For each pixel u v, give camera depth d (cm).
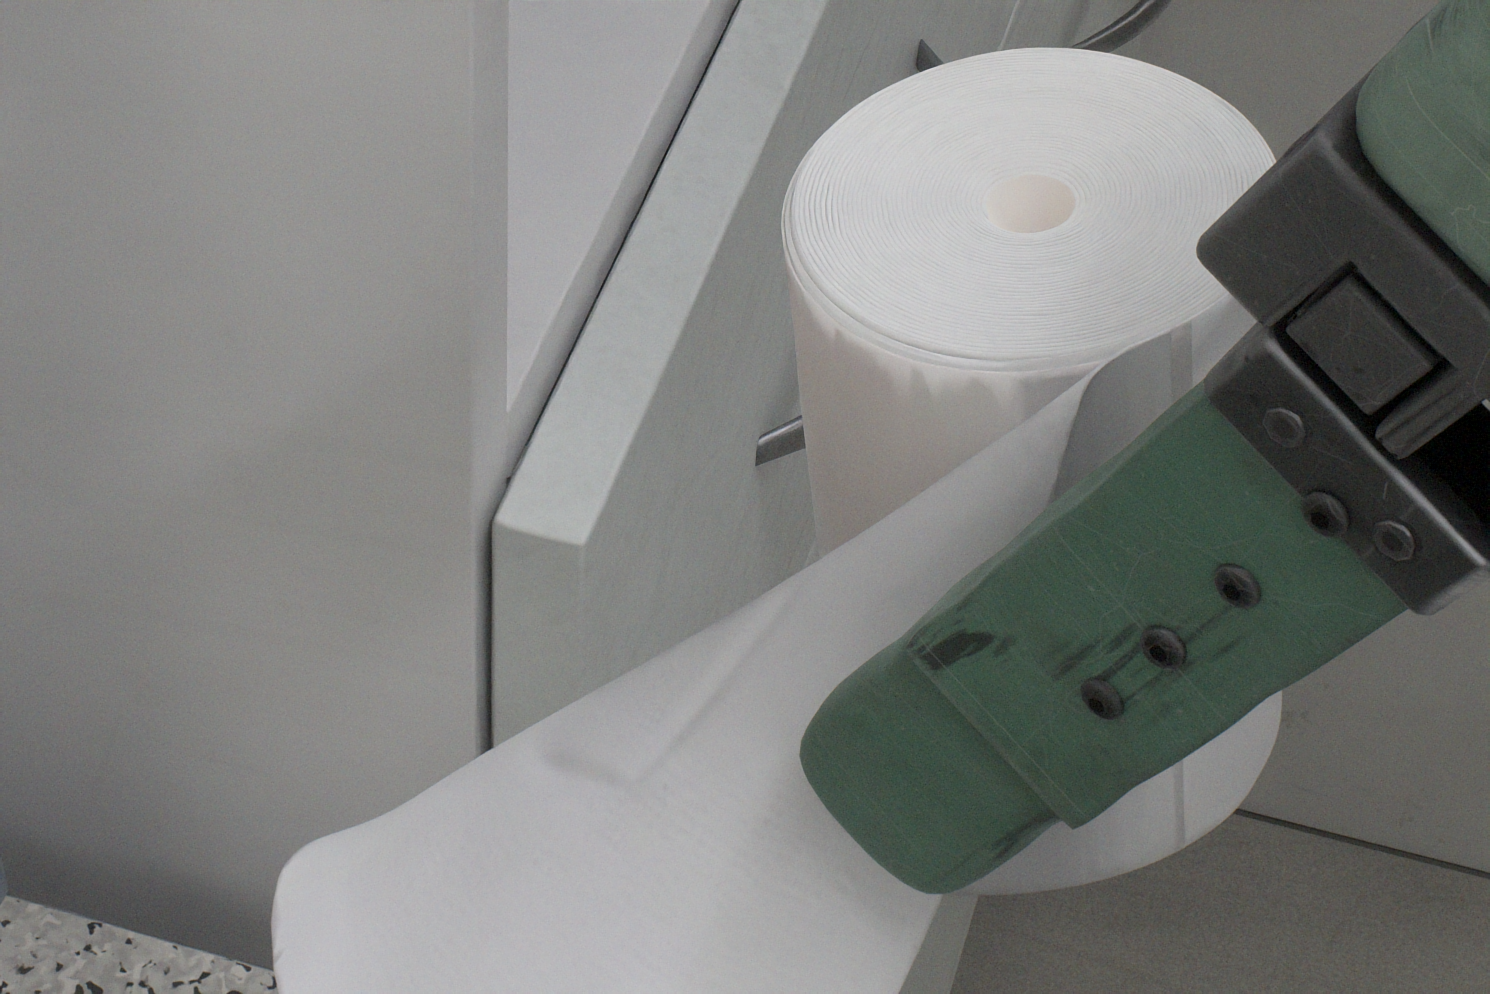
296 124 57.0
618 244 68.0
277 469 62.2
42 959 66.0
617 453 62.8
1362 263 28.2
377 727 65.8
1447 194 27.2
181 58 56.9
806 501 85.4
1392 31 151.0
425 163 56.6
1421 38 27.1
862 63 79.5
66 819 70.8
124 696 67.7
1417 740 176.2
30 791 70.6
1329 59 152.9
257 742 67.2
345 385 60.4
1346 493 29.6
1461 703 173.7
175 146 58.2
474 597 62.7
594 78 69.6
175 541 64.4
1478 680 172.4
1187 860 180.7
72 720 68.7
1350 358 29.0
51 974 65.7
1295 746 179.3
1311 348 29.2
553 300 64.4
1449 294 27.8
